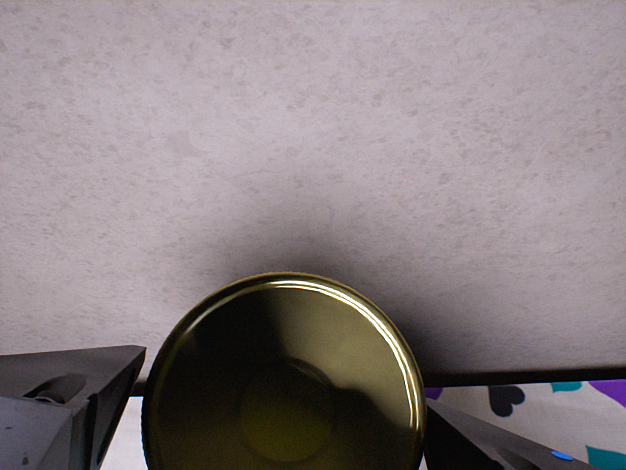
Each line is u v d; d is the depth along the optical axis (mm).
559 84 338
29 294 493
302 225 429
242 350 137
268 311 140
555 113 353
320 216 422
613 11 303
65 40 316
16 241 441
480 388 507
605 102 347
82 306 506
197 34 314
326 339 140
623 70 330
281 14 306
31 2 299
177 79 335
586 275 475
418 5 302
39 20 306
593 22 308
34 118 355
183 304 504
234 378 135
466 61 327
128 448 470
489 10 304
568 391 502
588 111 352
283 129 363
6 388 92
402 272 471
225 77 334
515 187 400
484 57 325
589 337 548
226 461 129
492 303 504
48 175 390
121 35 314
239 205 413
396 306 507
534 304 506
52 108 349
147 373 596
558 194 405
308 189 401
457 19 308
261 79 335
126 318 520
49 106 348
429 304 505
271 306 141
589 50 321
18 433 78
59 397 94
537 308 511
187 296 495
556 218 424
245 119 357
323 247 448
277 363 137
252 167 386
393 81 337
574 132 364
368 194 405
